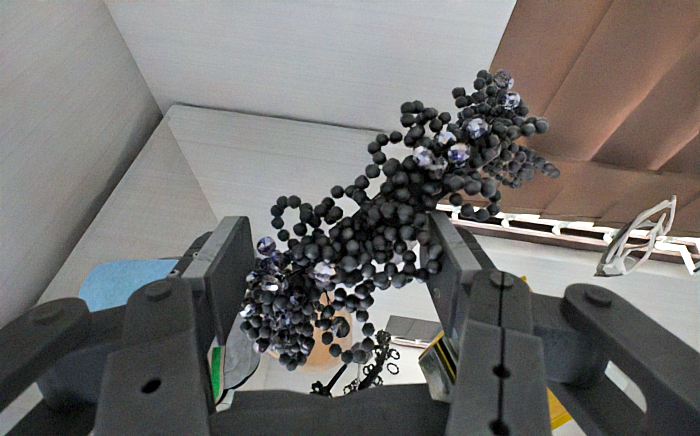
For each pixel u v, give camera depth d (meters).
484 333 0.057
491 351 0.054
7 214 0.340
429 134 0.517
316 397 0.054
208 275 0.082
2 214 0.336
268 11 0.400
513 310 0.070
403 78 0.447
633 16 0.401
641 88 0.478
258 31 0.421
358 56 0.430
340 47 0.424
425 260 0.116
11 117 0.331
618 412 0.071
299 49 0.433
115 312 0.076
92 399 0.071
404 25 0.392
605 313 0.069
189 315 0.068
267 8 0.397
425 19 0.384
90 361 0.068
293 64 0.452
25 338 0.062
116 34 0.442
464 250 0.093
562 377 0.076
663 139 0.536
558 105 0.506
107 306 0.322
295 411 0.051
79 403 0.070
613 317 0.068
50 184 0.381
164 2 0.407
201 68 0.475
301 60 0.445
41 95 0.357
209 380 0.077
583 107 0.507
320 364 0.327
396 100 0.476
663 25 0.408
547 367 0.076
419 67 0.432
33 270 0.375
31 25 0.337
